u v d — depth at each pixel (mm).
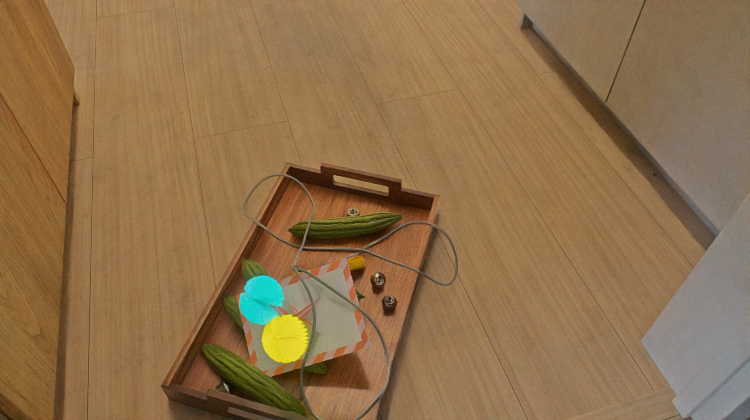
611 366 851
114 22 1448
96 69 1317
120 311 902
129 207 1044
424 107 1242
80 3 1506
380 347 858
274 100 1251
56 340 772
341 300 807
